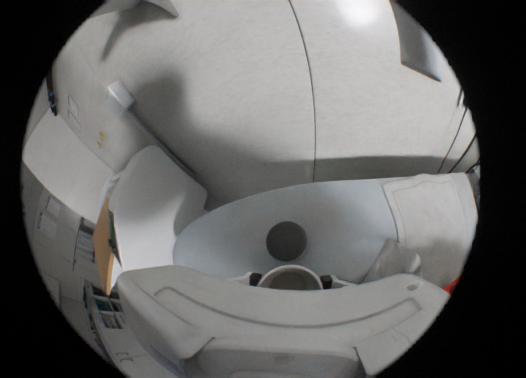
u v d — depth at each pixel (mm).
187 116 324
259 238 240
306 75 190
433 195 93
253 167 492
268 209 268
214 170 555
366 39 71
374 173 368
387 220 152
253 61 186
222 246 256
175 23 97
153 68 184
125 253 225
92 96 185
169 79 220
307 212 234
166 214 399
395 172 321
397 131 197
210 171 567
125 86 208
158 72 197
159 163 383
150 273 55
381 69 105
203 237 283
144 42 113
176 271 76
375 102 174
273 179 539
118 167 758
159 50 146
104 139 433
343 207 209
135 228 279
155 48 138
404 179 163
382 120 200
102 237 346
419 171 249
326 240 192
